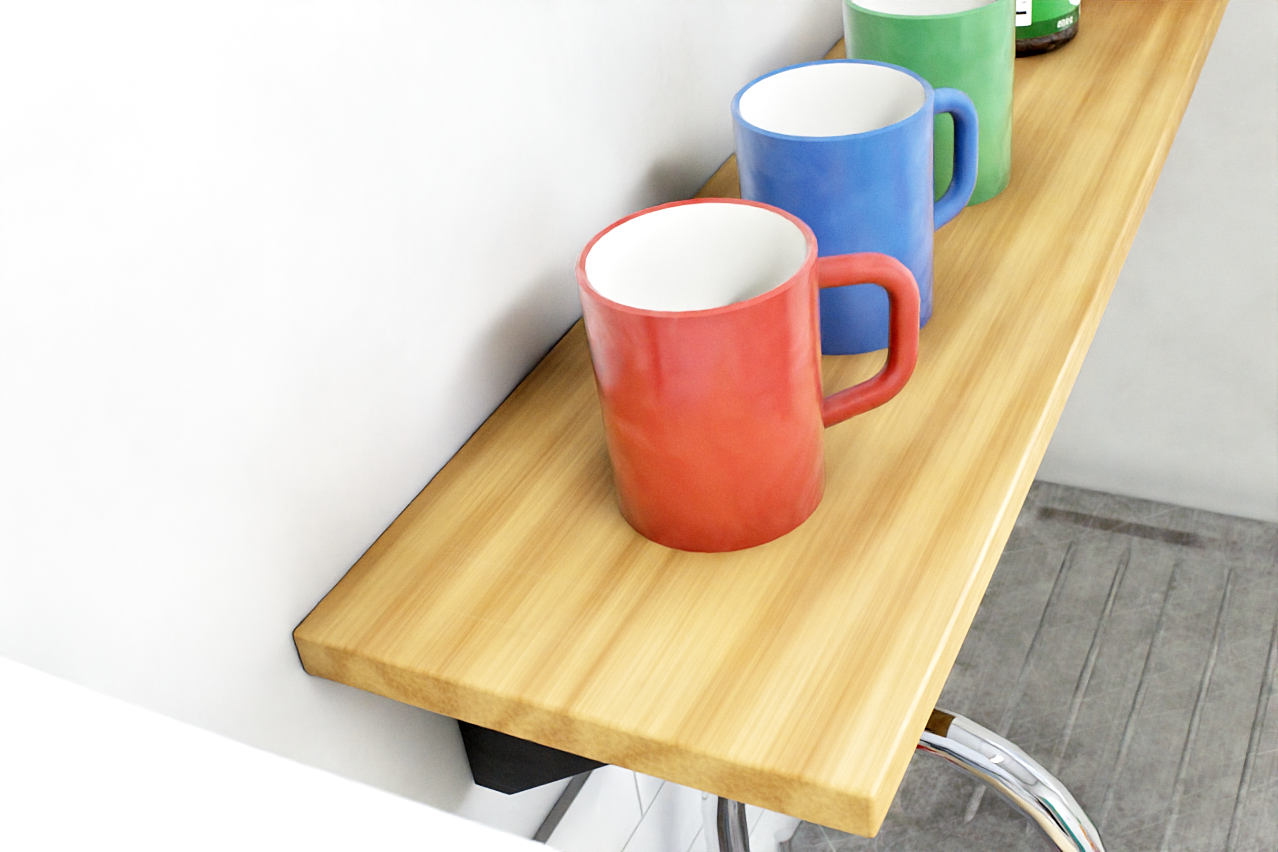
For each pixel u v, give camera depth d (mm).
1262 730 1087
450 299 569
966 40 653
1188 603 1208
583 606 503
